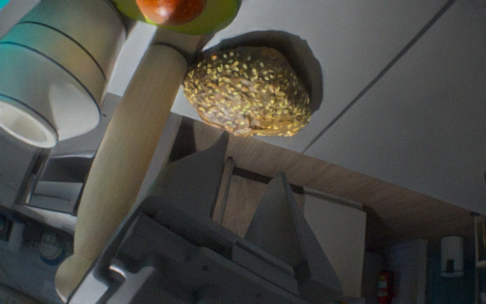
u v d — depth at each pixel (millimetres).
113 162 203
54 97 178
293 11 205
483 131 266
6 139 1974
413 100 256
